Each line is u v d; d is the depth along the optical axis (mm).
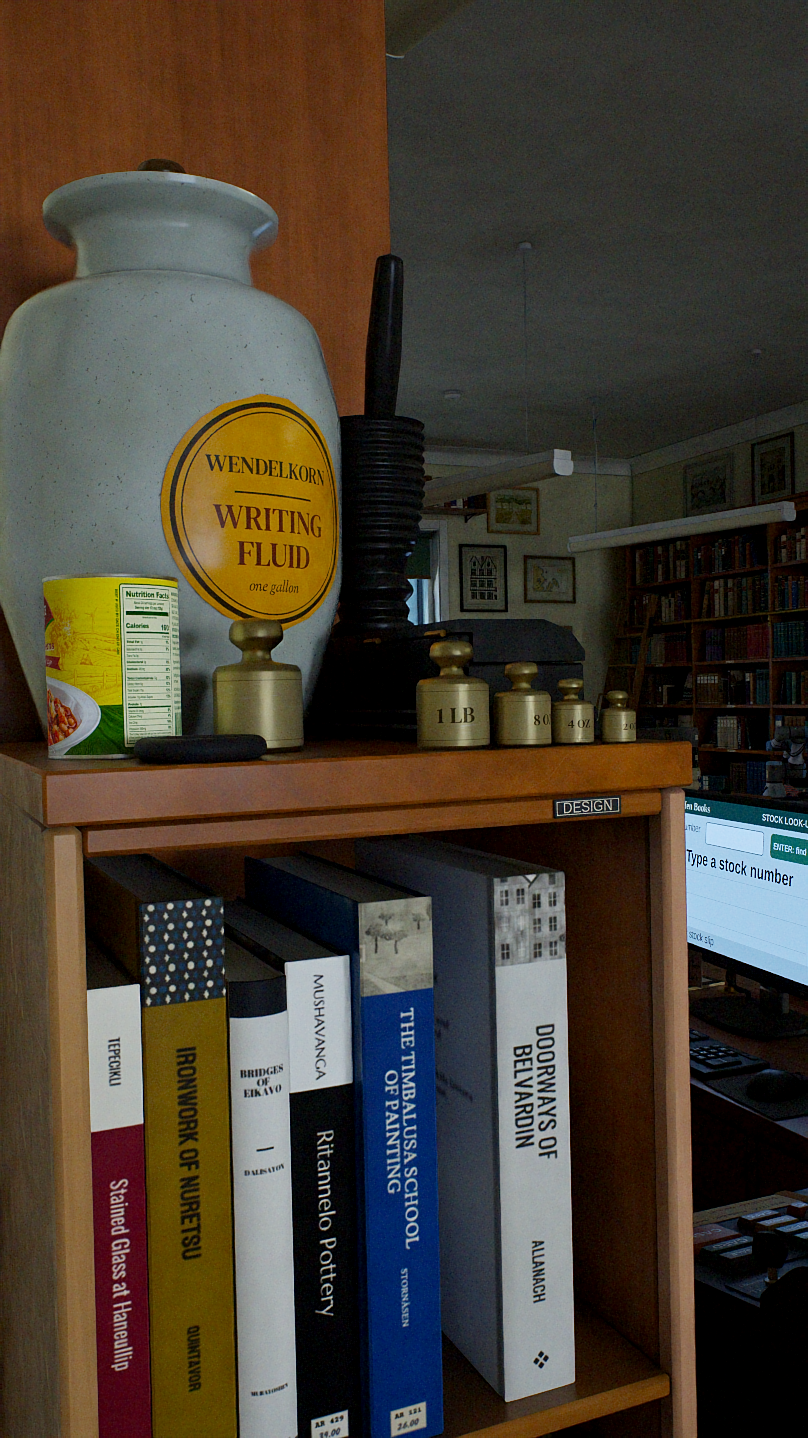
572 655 777
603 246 5325
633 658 9935
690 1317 713
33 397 745
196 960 608
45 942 571
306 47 1044
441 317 6276
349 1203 649
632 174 4587
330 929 679
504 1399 690
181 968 605
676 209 4934
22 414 751
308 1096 639
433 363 7152
